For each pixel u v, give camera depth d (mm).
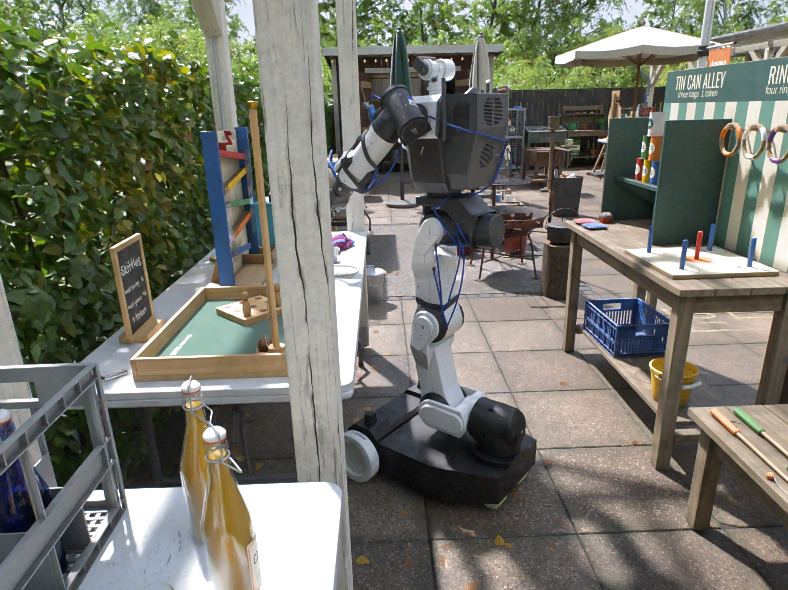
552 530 1910
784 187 2082
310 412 1119
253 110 1258
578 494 2083
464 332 3609
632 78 22286
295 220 995
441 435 2173
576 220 3041
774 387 2104
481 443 2011
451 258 2012
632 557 1788
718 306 2008
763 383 2132
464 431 2036
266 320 1744
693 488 1880
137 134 2194
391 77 7738
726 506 2003
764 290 1935
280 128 944
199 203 2985
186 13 26359
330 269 1046
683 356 2052
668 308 3942
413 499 2078
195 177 2797
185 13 26751
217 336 1628
